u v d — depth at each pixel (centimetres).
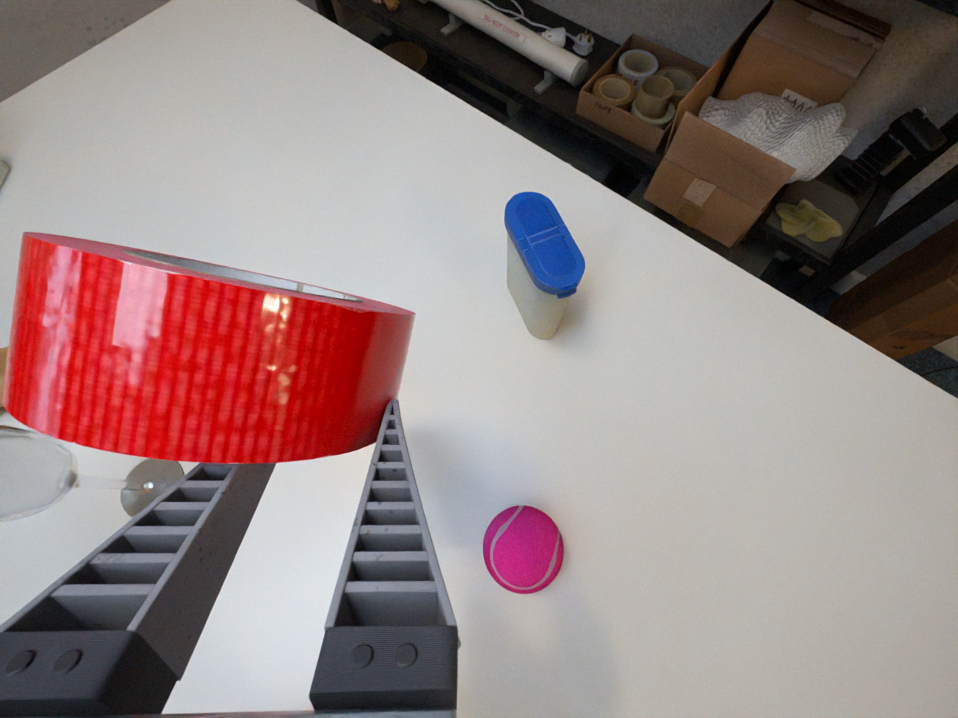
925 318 98.4
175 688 35.3
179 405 11.5
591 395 44.1
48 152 55.8
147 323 11.1
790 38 83.3
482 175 54.3
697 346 46.0
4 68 109.8
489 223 51.7
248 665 35.9
